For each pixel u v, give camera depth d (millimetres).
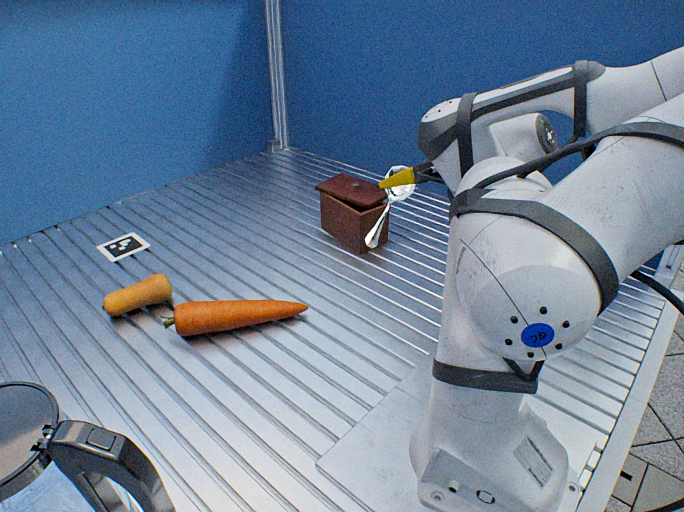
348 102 1404
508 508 498
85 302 919
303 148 1631
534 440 506
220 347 801
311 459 608
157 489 394
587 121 526
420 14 1124
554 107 541
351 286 944
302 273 985
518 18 970
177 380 728
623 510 1305
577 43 911
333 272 992
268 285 949
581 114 521
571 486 549
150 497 382
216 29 1331
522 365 446
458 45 1091
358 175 1440
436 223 1178
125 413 682
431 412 538
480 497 517
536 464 493
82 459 352
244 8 1374
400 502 545
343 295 919
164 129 1326
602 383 711
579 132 533
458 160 624
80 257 1044
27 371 737
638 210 326
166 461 607
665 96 465
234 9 1350
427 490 548
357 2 1233
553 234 326
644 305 877
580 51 913
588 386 714
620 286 933
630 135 342
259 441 644
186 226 1167
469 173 481
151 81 1243
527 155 637
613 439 624
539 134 639
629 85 490
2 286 965
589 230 325
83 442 348
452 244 464
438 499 547
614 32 855
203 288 941
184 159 1413
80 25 1052
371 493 556
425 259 1028
